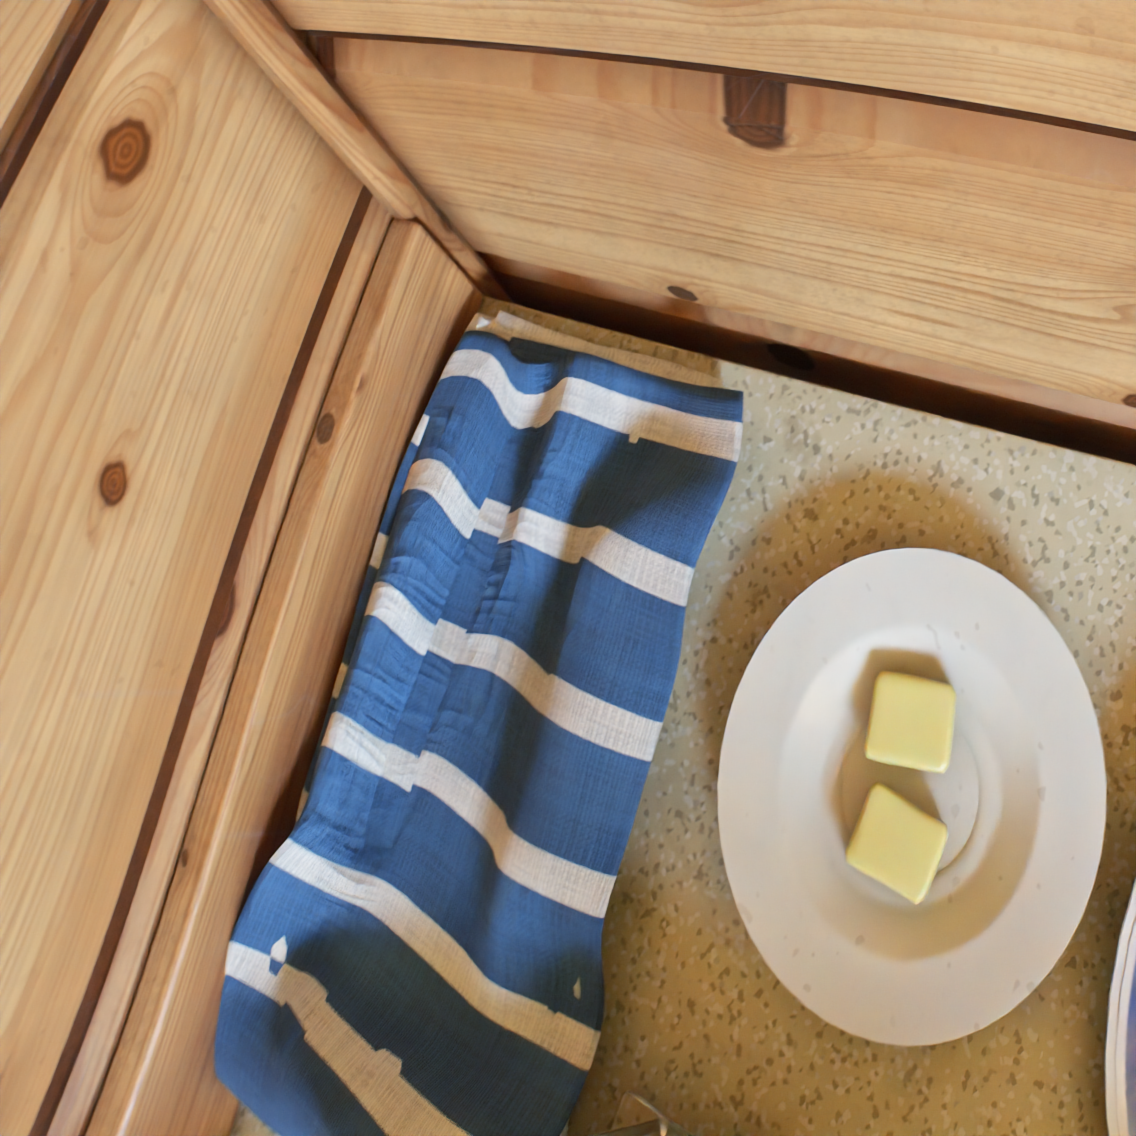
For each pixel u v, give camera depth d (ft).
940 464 1.133
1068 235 0.822
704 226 1.060
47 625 0.800
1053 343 1.004
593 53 0.899
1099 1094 0.841
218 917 0.975
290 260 1.080
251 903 1.000
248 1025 0.974
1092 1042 0.862
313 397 1.156
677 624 1.046
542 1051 0.939
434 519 1.179
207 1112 0.972
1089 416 1.140
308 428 1.146
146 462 0.903
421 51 0.977
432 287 1.267
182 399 0.943
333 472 1.120
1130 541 1.043
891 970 0.899
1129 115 0.665
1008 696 0.979
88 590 0.843
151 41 0.840
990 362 1.099
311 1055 0.928
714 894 1.012
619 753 1.002
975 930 0.899
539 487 1.162
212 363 0.980
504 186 1.155
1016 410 1.200
